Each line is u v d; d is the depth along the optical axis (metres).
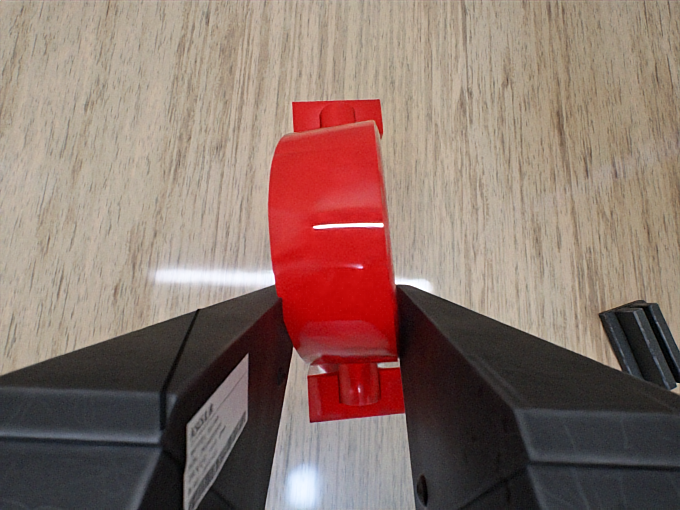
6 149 0.212
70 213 0.207
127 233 0.207
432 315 0.077
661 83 0.250
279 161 0.099
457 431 0.053
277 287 0.092
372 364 0.122
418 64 0.241
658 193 0.234
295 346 0.102
